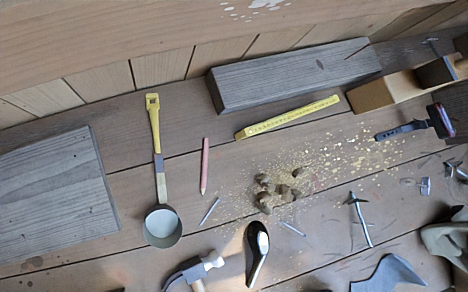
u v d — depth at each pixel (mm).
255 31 153
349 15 156
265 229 243
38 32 101
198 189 263
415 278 223
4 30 93
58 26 101
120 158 267
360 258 255
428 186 258
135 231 256
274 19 142
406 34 294
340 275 252
